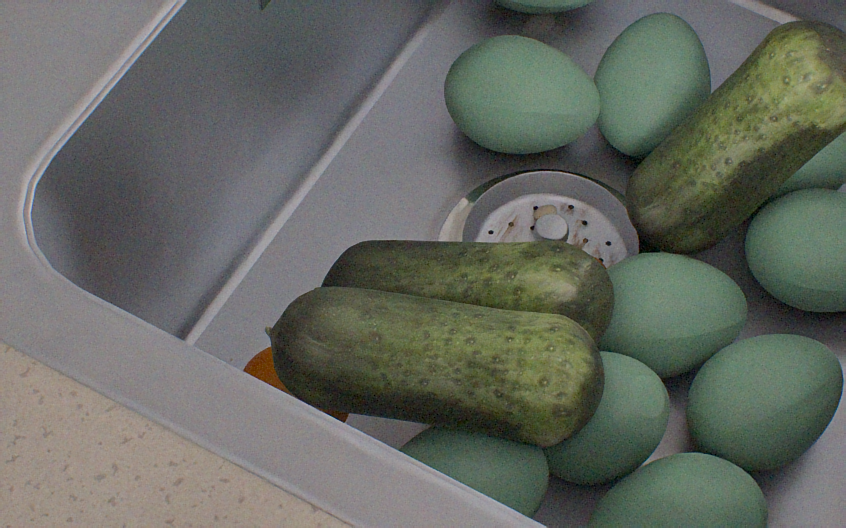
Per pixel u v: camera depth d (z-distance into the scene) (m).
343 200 1.009
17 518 0.699
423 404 0.850
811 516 0.915
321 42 0.969
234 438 0.715
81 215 0.825
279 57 0.934
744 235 1.001
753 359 0.893
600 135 1.034
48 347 0.735
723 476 0.860
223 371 0.731
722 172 0.937
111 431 0.718
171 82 0.849
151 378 0.728
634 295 0.912
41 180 0.783
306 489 0.704
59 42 0.815
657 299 0.910
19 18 0.821
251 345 0.960
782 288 0.946
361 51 1.017
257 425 0.718
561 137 0.994
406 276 0.910
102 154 0.821
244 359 0.956
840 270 0.932
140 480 0.708
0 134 0.788
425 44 1.066
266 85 0.933
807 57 0.901
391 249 0.924
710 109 0.939
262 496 0.705
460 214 1.004
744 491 0.860
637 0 1.086
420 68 1.057
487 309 0.859
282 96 0.954
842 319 0.975
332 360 0.850
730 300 0.927
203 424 0.718
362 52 1.018
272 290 0.978
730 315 0.926
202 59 0.866
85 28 0.819
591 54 1.064
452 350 0.841
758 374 0.888
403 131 1.033
